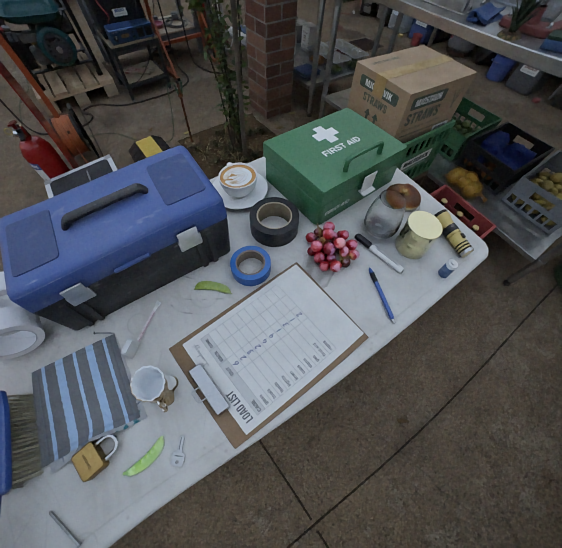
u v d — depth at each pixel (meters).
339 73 2.115
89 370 0.521
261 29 1.660
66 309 0.485
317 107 2.283
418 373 1.246
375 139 0.702
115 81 2.503
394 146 0.691
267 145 0.677
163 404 0.488
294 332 0.571
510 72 2.775
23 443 0.438
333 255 0.638
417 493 1.013
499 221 1.385
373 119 1.005
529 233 1.351
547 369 1.254
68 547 0.396
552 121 2.323
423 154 1.152
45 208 0.495
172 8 3.498
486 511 0.988
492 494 1.014
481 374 1.241
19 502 0.420
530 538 0.959
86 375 0.516
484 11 1.078
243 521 0.964
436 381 1.227
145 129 2.106
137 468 0.442
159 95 2.342
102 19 1.937
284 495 1.008
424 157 1.182
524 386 1.214
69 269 0.434
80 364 0.526
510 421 1.141
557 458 1.078
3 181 1.813
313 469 1.055
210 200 0.508
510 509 0.994
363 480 1.035
